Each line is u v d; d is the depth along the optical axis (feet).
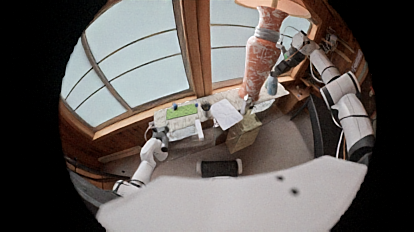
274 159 4.179
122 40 1.174
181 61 2.360
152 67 2.111
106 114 2.162
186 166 4.011
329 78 0.561
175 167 3.947
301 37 0.691
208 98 3.020
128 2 0.548
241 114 2.662
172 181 0.174
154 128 1.534
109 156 3.229
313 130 2.985
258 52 1.681
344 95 0.396
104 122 2.300
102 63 1.198
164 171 3.788
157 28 1.418
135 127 2.926
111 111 2.222
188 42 1.683
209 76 2.607
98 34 0.612
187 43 1.691
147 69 2.080
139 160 3.936
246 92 2.814
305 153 4.207
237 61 3.042
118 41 1.126
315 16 1.295
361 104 0.212
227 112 2.702
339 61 2.353
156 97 2.923
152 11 1.046
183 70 2.610
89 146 2.127
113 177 2.310
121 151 3.513
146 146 1.197
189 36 1.558
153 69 2.168
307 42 0.675
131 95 2.383
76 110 1.138
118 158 3.629
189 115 2.626
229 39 2.299
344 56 1.734
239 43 2.491
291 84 4.983
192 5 1.045
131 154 3.861
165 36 1.654
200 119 2.555
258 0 1.215
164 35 1.624
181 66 2.481
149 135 3.660
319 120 2.713
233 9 1.576
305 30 2.245
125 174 3.358
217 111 2.717
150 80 2.369
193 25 1.389
